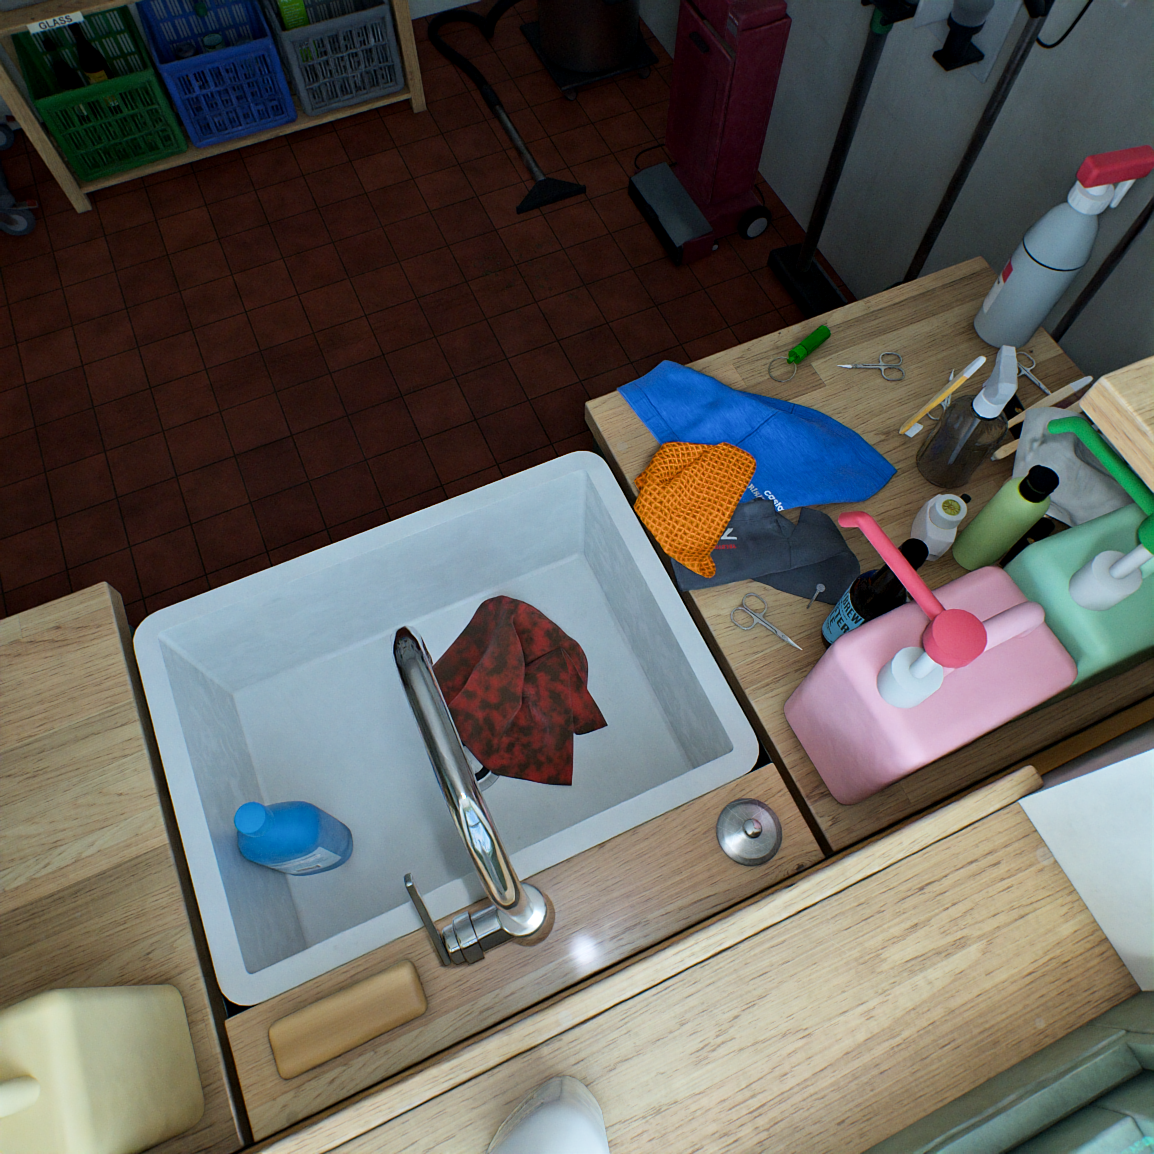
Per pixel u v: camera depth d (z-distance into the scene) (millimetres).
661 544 1009
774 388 1122
